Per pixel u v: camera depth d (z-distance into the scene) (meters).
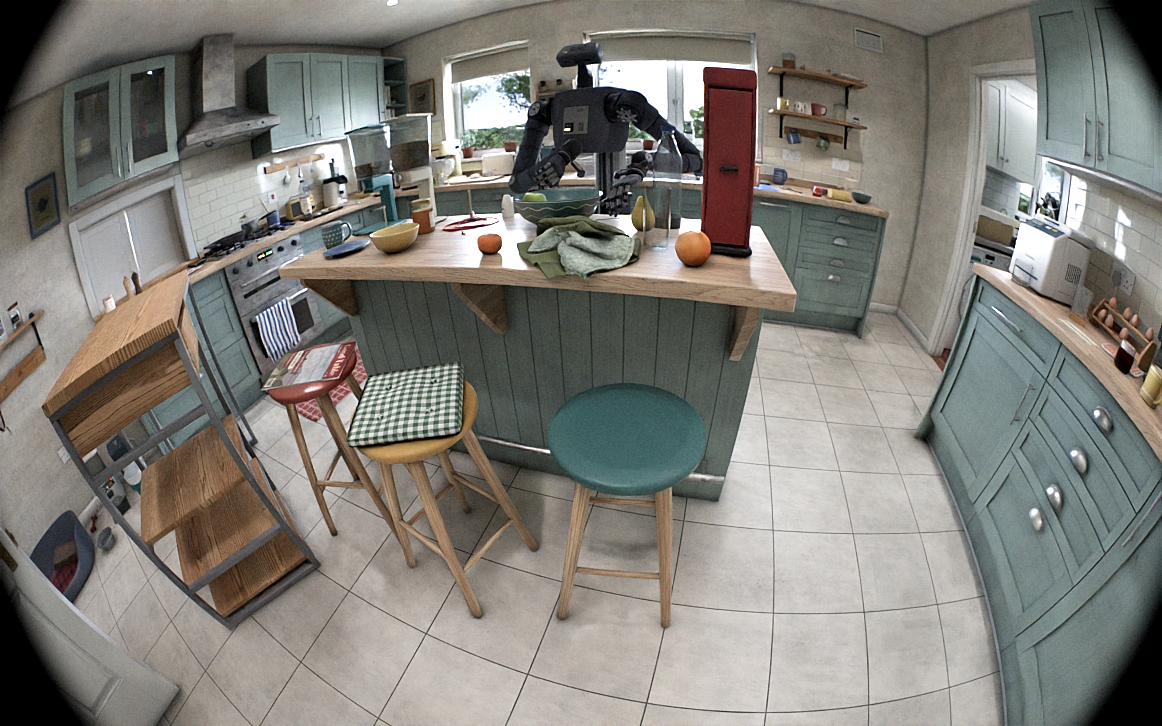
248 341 1.762
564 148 1.316
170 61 0.826
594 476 0.664
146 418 1.062
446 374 0.906
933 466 1.289
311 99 1.992
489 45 2.567
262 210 2.110
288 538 1.060
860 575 0.958
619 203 1.134
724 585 1.039
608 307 1.091
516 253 0.918
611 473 0.666
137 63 0.614
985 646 0.522
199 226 1.613
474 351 1.308
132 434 1.201
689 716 0.683
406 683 0.747
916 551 0.965
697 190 2.264
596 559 1.165
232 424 0.997
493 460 1.572
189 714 0.341
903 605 0.806
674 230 1.085
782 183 2.450
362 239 1.180
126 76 0.585
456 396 0.830
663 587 0.849
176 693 0.371
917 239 2.300
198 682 0.469
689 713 0.691
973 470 0.967
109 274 1.028
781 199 2.126
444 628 0.926
